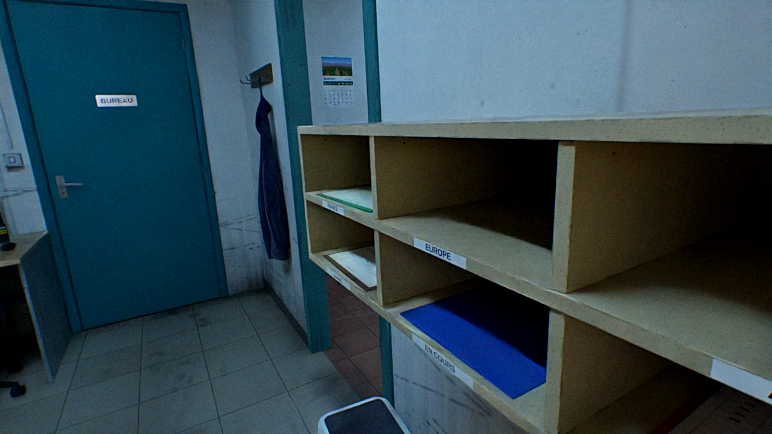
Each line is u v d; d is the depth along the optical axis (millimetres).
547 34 708
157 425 1830
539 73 734
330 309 2879
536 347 509
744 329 273
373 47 1209
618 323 296
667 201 397
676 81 548
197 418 1862
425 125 466
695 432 364
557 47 695
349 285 745
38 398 2058
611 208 349
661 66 561
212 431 1778
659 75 565
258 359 2306
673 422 378
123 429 1816
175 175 2856
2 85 2323
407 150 620
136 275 2840
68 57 2451
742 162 472
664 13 548
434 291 693
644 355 429
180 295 3011
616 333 298
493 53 821
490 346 516
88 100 2535
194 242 2997
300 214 2151
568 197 321
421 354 1261
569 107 692
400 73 1126
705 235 455
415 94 1078
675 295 326
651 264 392
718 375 245
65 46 2435
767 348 251
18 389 2073
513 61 780
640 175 363
